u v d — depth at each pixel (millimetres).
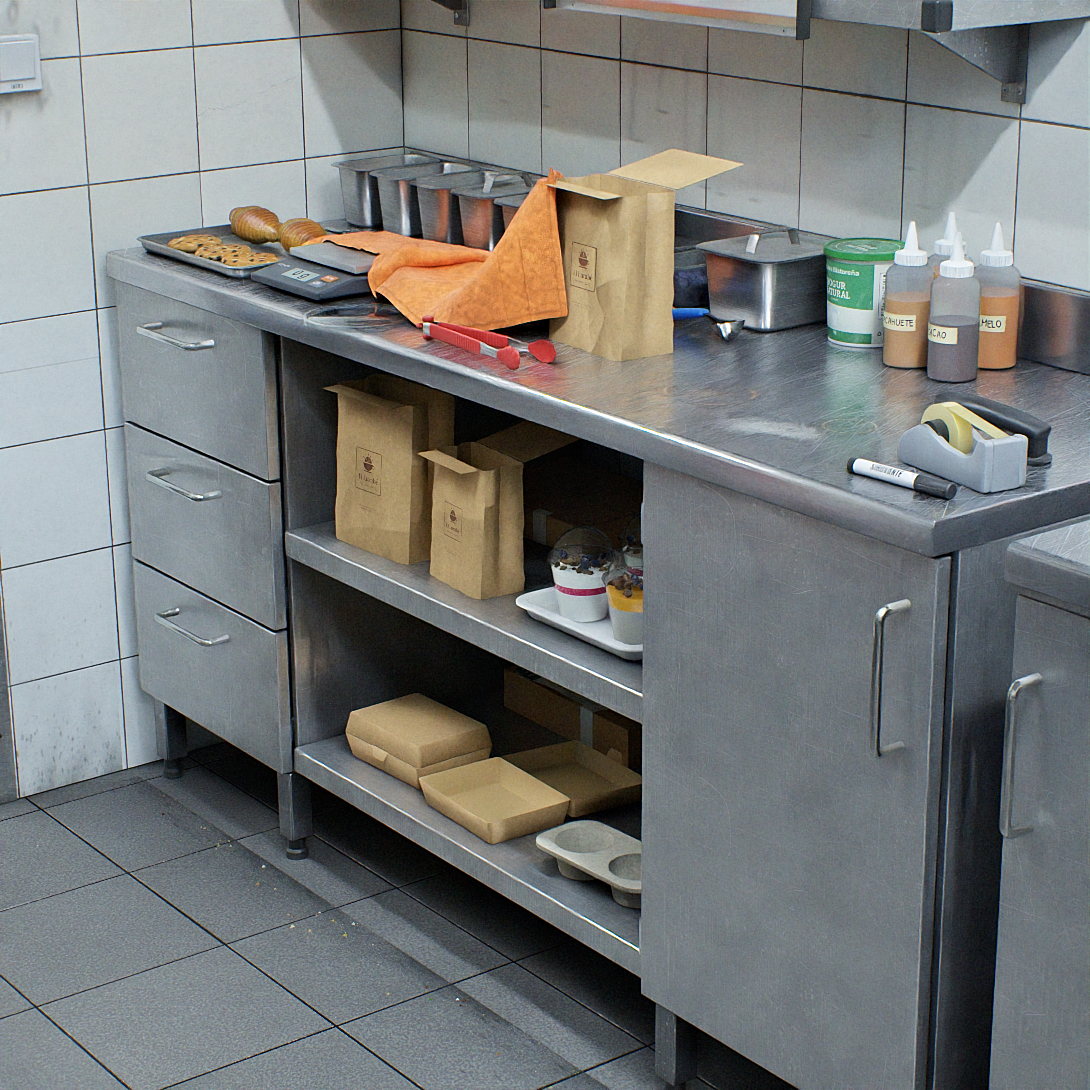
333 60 4025
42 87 3722
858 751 2621
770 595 2689
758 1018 2857
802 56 3327
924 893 2586
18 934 3546
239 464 3616
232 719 3798
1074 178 2982
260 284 3562
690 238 3563
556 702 3721
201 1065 3187
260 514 3595
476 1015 3308
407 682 3803
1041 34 2979
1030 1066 2501
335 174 4082
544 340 3080
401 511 3414
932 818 2563
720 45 3455
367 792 3537
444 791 3509
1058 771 2387
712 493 2735
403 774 3555
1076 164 2976
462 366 3079
